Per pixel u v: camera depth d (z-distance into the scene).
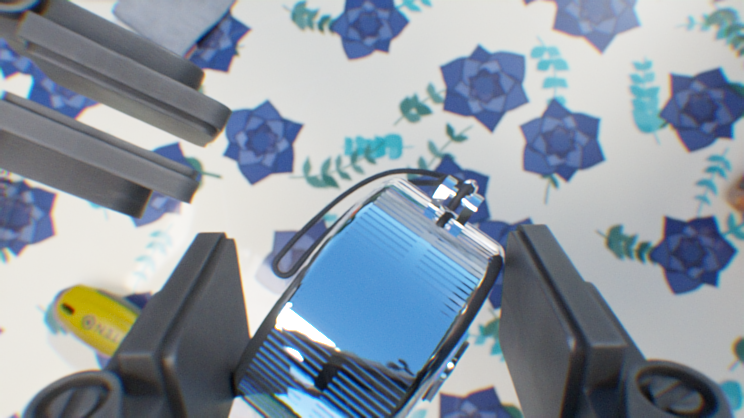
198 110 0.104
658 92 0.383
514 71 0.389
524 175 0.378
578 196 0.374
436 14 0.398
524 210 0.374
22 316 0.376
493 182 0.378
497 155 0.381
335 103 0.390
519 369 0.100
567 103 0.384
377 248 0.097
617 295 0.364
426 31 0.396
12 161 0.099
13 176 0.379
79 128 0.097
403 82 0.391
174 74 0.109
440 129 0.385
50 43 0.094
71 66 0.096
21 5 0.094
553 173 0.377
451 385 0.359
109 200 0.105
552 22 0.394
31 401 0.067
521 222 0.373
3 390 0.369
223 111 0.106
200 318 0.085
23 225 0.386
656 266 0.365
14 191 0.384
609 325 0.074
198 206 0.383
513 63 0.390
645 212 0.371
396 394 0.089
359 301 0.093
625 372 0.076
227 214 0.381
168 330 0.077
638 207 0.372
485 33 0.394
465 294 0.095
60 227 0.384
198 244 0.100
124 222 0.383
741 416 0.349
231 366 0.102
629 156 0.377
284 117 0.390
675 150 0.377
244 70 0.397
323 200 0.380
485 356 0.361
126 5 0.394
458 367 0.360
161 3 0.399
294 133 0.388
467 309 0.094
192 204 0.383
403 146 0.384
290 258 0.375
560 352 0.077
